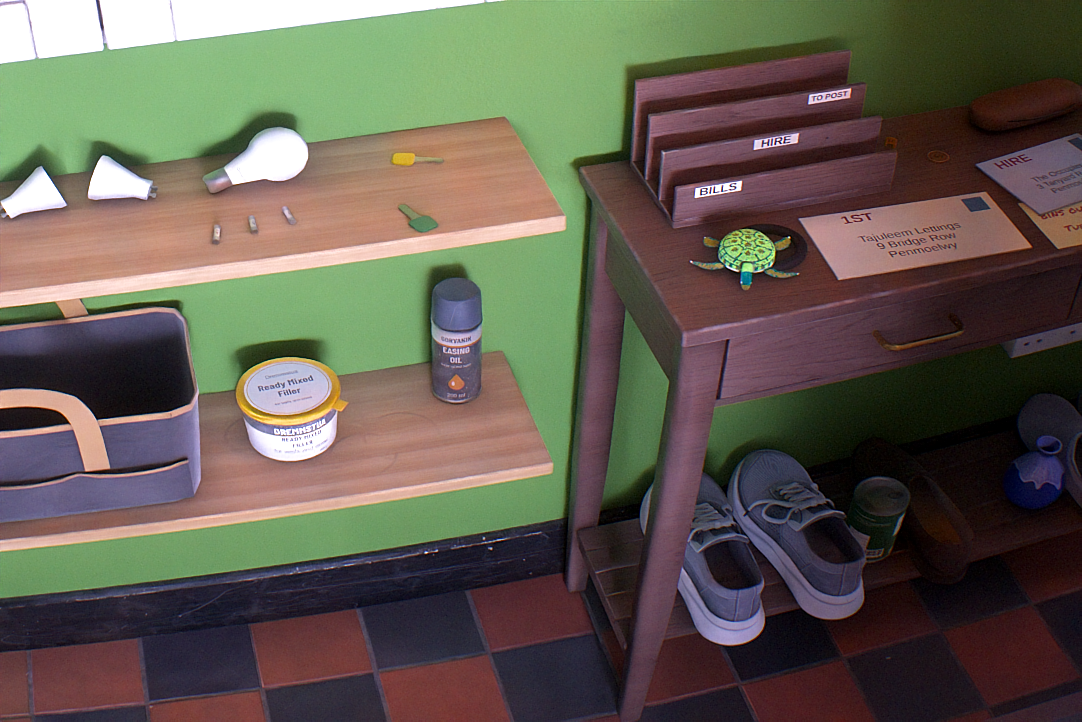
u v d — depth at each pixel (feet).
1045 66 5.232
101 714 5.876
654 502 4.812
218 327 5.391
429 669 5.949
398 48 4.843
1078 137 4.845
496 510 6.152
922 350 4.475
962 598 5.810
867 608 5.872
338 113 4.951
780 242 4.477
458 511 6.122
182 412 4.736
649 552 4.919
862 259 4.386
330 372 5.206
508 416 5.262
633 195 4.883
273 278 5.296
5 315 5.253
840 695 5.453
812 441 6.210
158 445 4.801
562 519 6.234
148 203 4.740
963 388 6.186
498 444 5.130
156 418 4.715
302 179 4.787
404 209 4.561
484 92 4.974
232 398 5.517
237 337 5.428
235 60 4.798
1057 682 5.264
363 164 4.835
